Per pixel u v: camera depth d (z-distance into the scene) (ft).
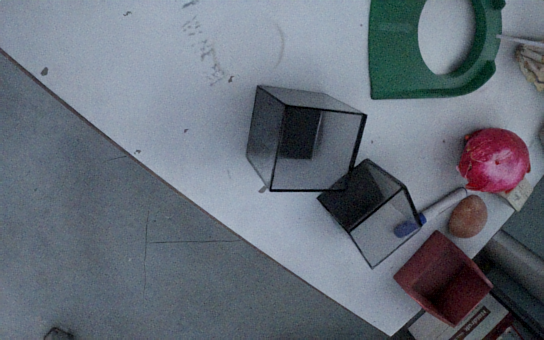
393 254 1.653
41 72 0.885
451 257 1.826
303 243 1.430
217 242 4.372
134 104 1.008
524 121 1.603
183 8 0.939
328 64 1.142
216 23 0.984
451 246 1.708
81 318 4.242
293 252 1.434
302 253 1.452
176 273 4.384
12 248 3.562
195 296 4.639
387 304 1.830
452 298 1.875
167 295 4.492
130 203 3.808
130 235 3.967
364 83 1.212
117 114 1.004
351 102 1.228
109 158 3.533
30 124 3.131
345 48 1.136
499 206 1.825
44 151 3.281
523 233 5.022
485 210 1.624
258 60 1.068
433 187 1.549
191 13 0.952
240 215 1.279
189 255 4.328
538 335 5.005
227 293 4.786
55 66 0.892
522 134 1.639
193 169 1.151
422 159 1.452
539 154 1.777
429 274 1.818
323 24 1.080
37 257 3.706
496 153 1.280
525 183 1.636
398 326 1.986
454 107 1.394
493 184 1.311
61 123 3.233
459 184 1.608
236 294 4.845
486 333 5.207
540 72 1.197
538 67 1.269
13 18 0.801
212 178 1.185
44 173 3.367
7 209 3.374
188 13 0.949
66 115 3.219
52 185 3.444
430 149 1.444
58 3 0.827
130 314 4.447
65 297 4.038
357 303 1.730
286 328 5.517
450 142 1.469
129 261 4.104
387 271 1.696
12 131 3.094
